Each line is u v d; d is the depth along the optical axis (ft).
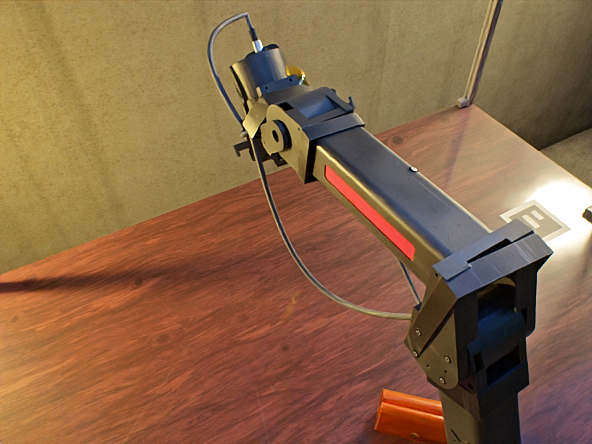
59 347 2.619
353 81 5.033
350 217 3.244
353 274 2.937
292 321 2.724
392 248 1.359
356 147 1.466
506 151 3.691
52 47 3.419
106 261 3.001
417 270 1.294
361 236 3.134
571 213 3.268
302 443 2.293
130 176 4.424
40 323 2.716
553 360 2.569
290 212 3.274
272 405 2.412
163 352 2.600
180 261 3.001
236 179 5.098
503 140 3.778
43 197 4.126
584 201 3.342
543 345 2.627
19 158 3.808
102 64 3.664
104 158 4.176
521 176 3.508
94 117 3.898
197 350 2.607
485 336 1.248
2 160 3.752
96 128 3.966
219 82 1.803
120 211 4.619
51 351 2.604
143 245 3.085
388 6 4.641
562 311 2.767
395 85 5.380
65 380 2.497
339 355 2.588
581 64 7.012
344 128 1.522
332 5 4.328
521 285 1.233
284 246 3.080
